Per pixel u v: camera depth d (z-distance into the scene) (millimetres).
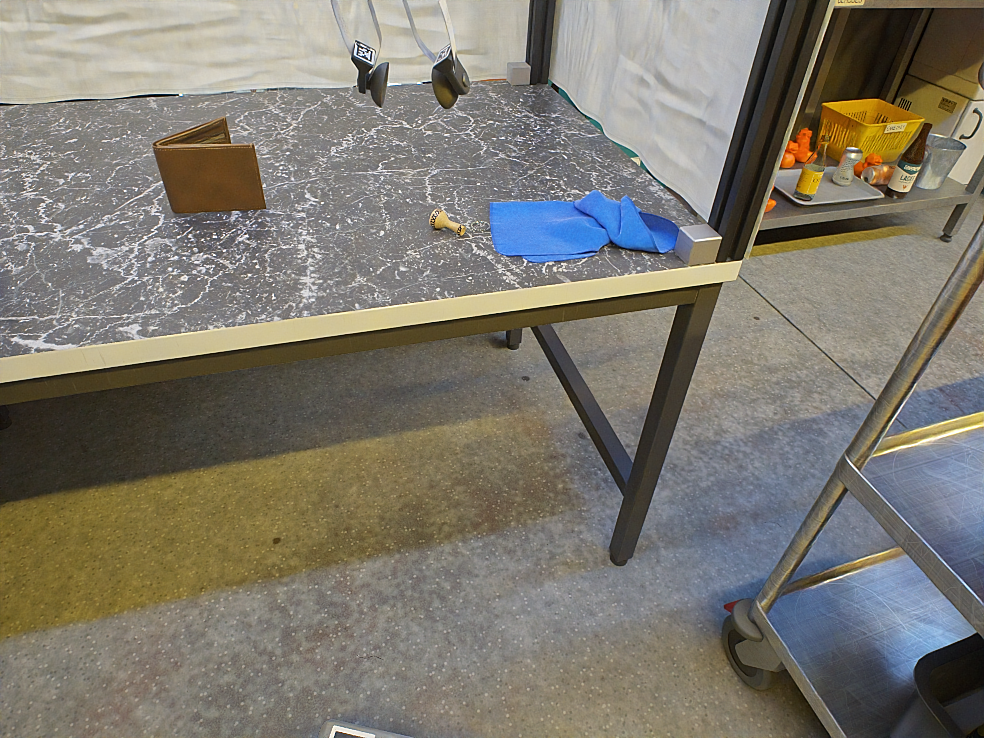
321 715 1015
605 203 819
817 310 1973
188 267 722
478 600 1181
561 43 1250
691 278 787
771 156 702
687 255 770
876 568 1023
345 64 1211
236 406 1537
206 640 1098
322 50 1182
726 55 777
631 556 1235
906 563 1033
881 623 950
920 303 2033
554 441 1498
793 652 910
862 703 858
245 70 1179
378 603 1167
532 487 1390
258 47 1161
